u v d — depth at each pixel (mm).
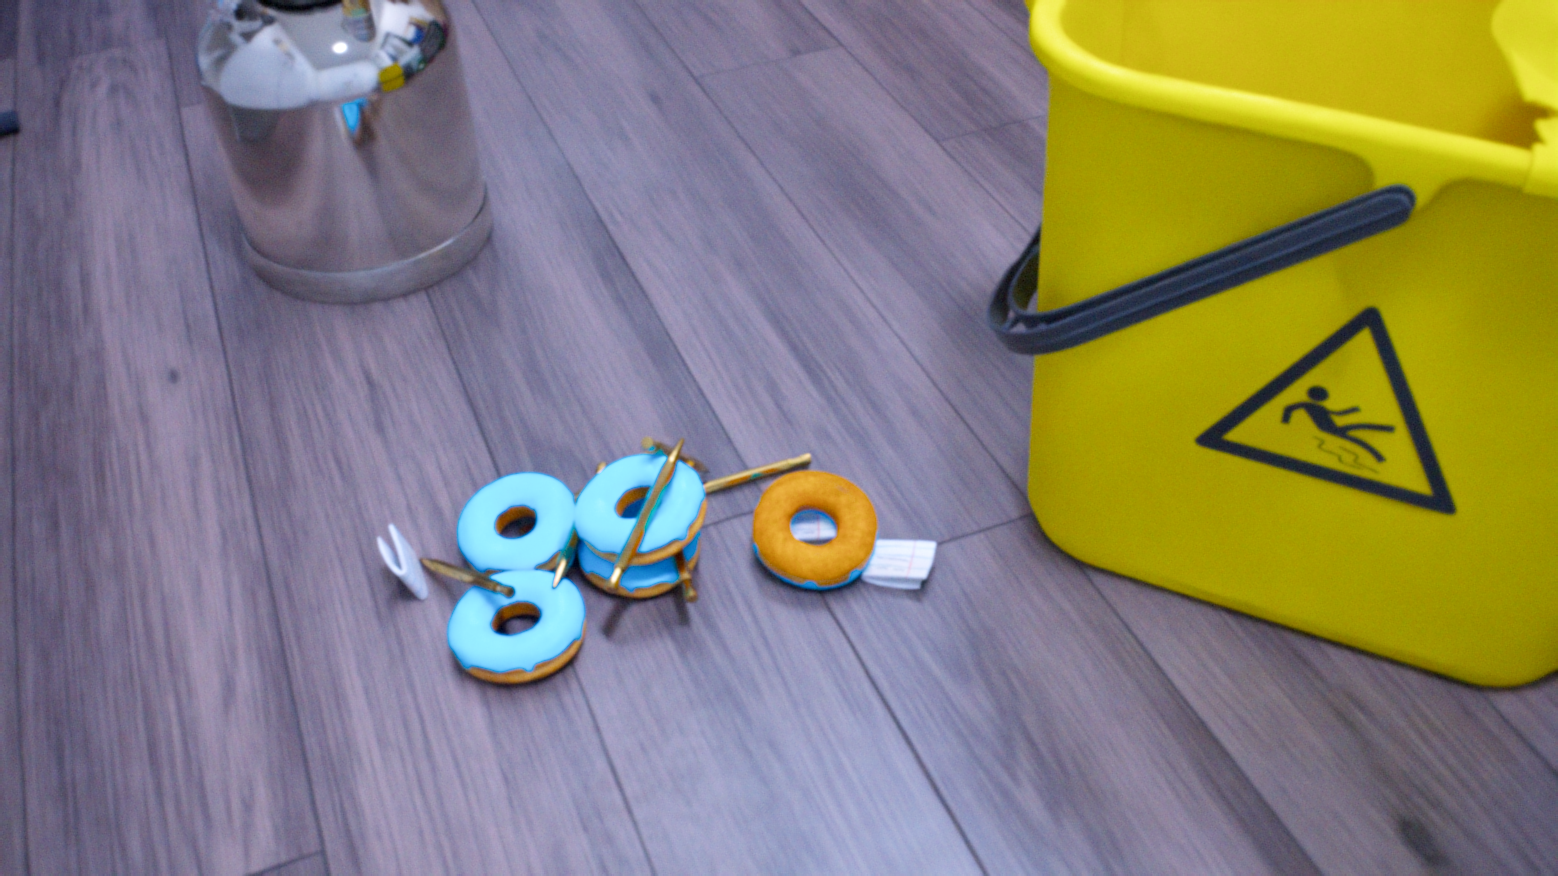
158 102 1719
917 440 1231
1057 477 1075
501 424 1259
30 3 1957
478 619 1050
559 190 1546
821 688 1033
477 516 1123
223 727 1019
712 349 1332
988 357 1313
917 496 1179
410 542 1154
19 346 1362
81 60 1813
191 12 1906
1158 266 908
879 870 923
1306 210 839
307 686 1046
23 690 1046
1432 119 1063
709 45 1792
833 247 1453
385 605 1103
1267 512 995
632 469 1098
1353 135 783
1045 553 1128
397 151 1320
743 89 1705
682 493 1070
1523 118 1033
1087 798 960
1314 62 1079
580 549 1102
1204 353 934
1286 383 920
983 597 1095
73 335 1373
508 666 1021
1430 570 964
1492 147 760
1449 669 1021
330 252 1362
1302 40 1074
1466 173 767
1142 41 1089
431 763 993
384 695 1038
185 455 1239
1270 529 1003
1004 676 1038
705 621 1083
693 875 923
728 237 1471
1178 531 1043
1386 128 777
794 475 1125
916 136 1613
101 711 1031
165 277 1442
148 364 1336
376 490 1200
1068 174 913
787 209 1508
